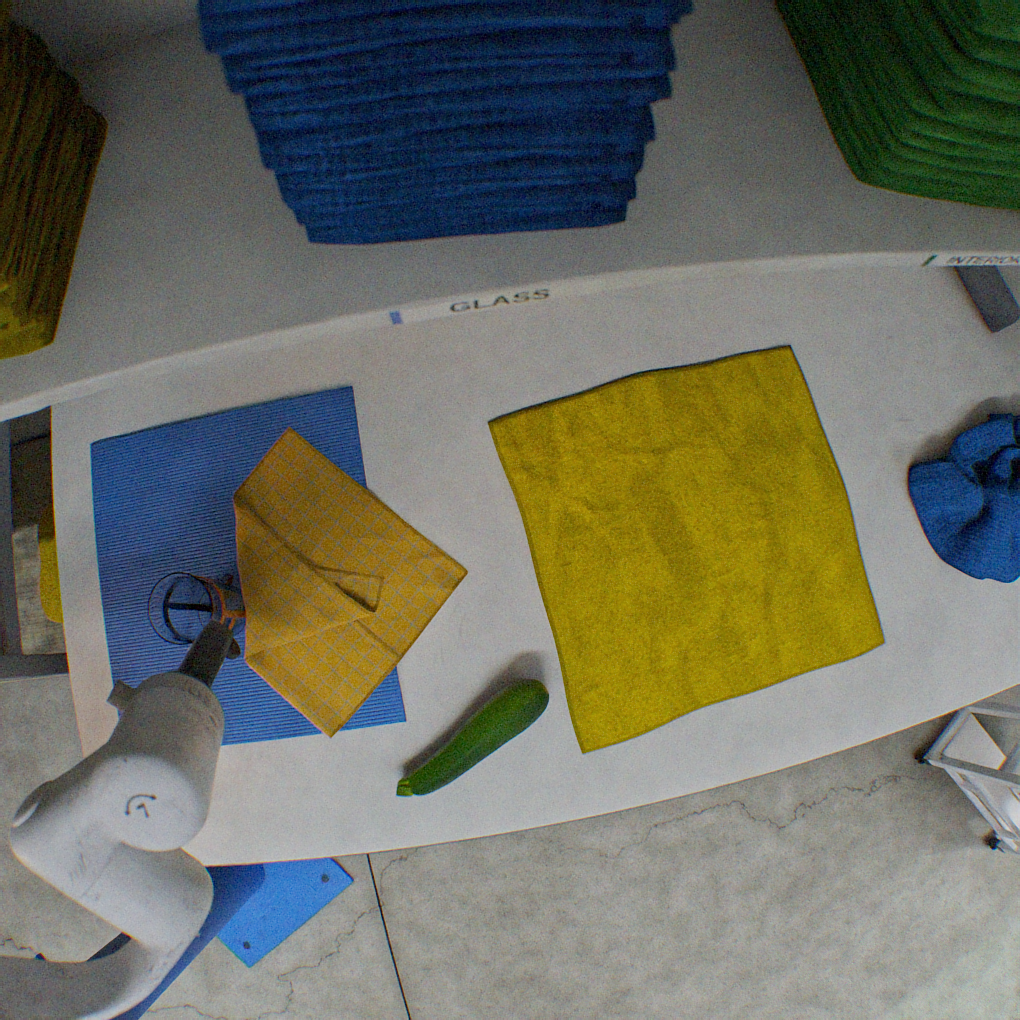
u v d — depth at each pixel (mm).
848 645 785
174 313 371
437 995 1506
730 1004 1500
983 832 1570
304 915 1525
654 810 1591
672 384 832
